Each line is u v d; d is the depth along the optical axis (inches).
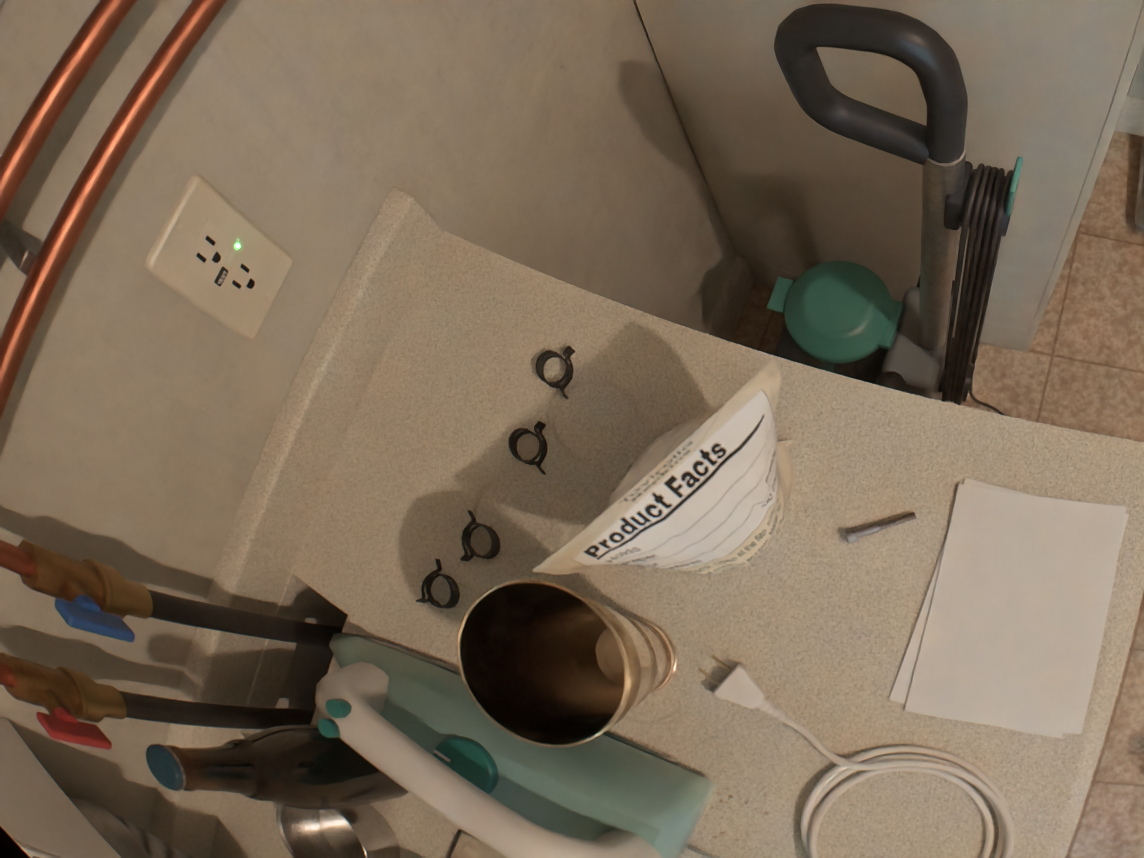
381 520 17.39
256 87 16.28
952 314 31.18
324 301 19.11
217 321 15.03
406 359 20.71
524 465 19.03
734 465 15.38
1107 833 32.25
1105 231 61.06
